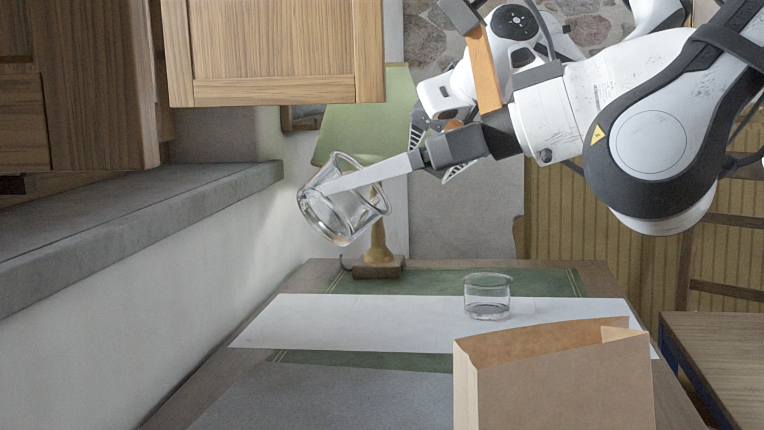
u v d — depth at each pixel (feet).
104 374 2.669
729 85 1.671
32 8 1.099
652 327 7.170
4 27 1.131
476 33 2.192
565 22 11.433
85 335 2.545
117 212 2.865
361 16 3.840
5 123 1.142
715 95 1.669
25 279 2.070
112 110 1.109
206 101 4.133
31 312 2.247
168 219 2.987
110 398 2.710
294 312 4.171
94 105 1.112
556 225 7.119
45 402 2.316
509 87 2.162
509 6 3.248
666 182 1.645
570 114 2.045
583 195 7.022
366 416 2.843
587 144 1.789
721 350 4.065
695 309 7.071
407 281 4.734
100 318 2.643
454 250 12.433
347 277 4.877
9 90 1.130
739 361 3.905
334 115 4.536
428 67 11.888
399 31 11.329
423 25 11.782
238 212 4.089
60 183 3.450
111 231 2.544
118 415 2.768
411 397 2.999
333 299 4.394
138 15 1.101
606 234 7.061
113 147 1.121
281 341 3.712
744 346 4.113
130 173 4.128
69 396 2.447
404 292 4.493
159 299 3.113
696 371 3.880
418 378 3.186
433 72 11.897
